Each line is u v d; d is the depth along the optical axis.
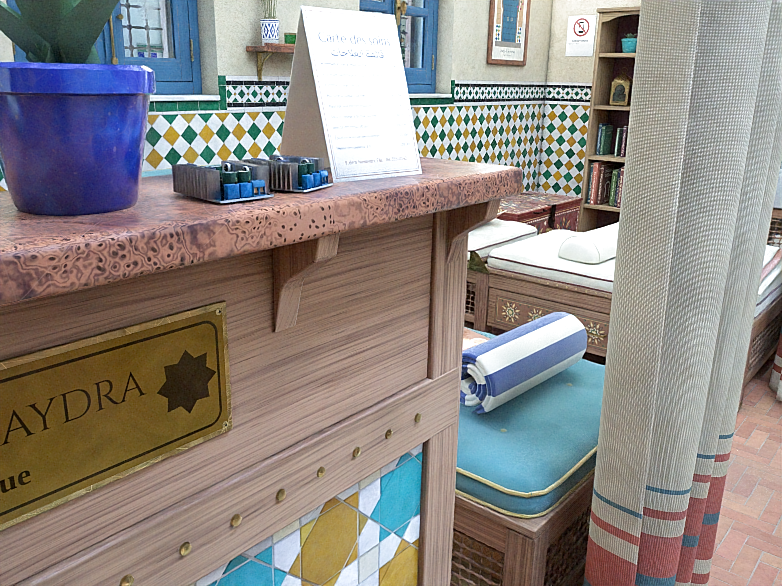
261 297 0.571
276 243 0.487
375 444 0.725
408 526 0.827
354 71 0.616
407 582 0.851
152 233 0.411
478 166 0.727
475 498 1.470
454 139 4.258
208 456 0.562
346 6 3.353
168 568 0.545
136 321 0.486
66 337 0.449
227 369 0.554
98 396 0.471
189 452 0.546
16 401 0.429
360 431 0.700
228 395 0.560
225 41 2.877
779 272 2.891
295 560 0.678
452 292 0.780
